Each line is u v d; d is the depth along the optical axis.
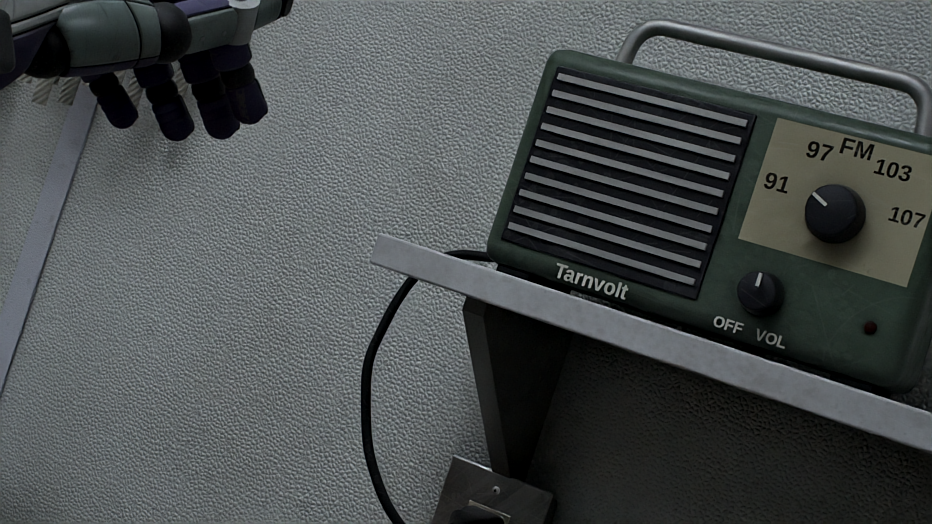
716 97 0.846
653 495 0.980
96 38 0.487
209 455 1.134
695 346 0.777
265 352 1.126
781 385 0.755
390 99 1.112
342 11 1.143
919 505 0.907
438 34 1.103
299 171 1.138
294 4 1.163
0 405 1.230
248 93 0.571
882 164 0.799
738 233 0.828
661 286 0.840
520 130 1.062
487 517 0.977
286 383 1.114
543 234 0.874
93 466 1.179
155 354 1.170
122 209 1.206
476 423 1.042
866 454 0.925
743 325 0.819
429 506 1.048
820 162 0.814
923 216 0.786
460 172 1.078
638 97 0.862
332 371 1.099
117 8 0.492
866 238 0.797
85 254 1.215
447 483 1.013
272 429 1.113
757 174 0.828
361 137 1.118
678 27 0.903
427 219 1.083
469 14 1.094
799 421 0.946
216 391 1.140
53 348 1.215
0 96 1.281
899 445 0.917
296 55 1.155
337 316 1.104
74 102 1.241
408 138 1.100
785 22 0.989
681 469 0.974
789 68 0.983
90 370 1.195
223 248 1.157
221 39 0.530
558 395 1.019
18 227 1.250
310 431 1.099
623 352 1.003
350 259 1.106
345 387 1.092
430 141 1.092
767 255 0.819
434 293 1.072
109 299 1.198
